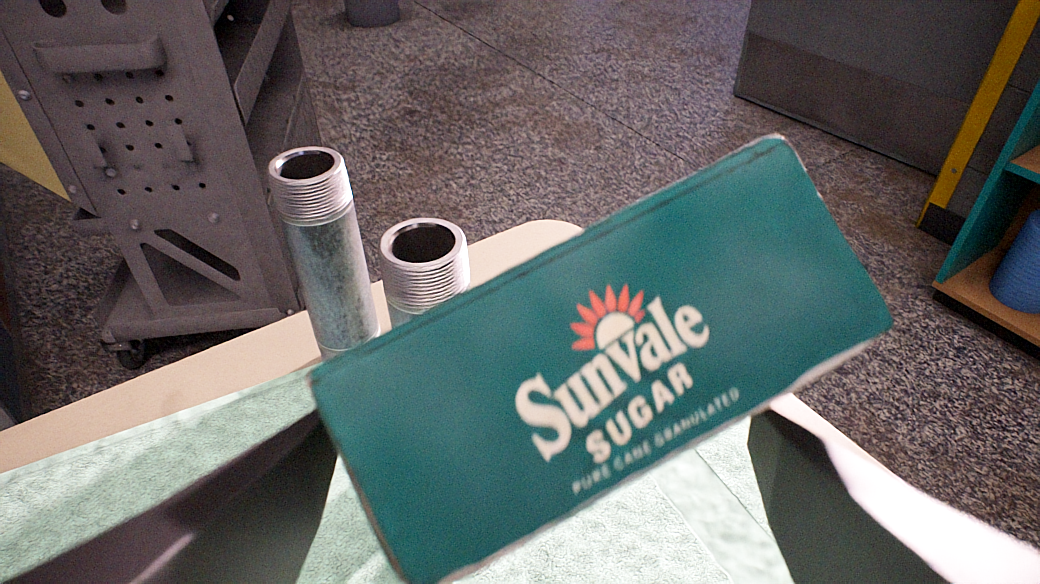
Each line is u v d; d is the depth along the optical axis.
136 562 0.075
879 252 1.774
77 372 1.426
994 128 1.606
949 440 1.308
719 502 0.376
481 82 2.592
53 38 0.990
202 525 0.082
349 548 0.353
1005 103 1.567
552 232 0.581
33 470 0.388
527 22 3.115
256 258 1.301
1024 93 1.527
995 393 1.401
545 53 2.825
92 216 1.255
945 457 1.278
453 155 2.153
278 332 0.483
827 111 2.246
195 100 1.084
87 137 1.066
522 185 2.017
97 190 1.156
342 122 2.324
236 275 1.487
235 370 0.455
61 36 0.990
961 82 1.901
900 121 2.076
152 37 1.009
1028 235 1.426
